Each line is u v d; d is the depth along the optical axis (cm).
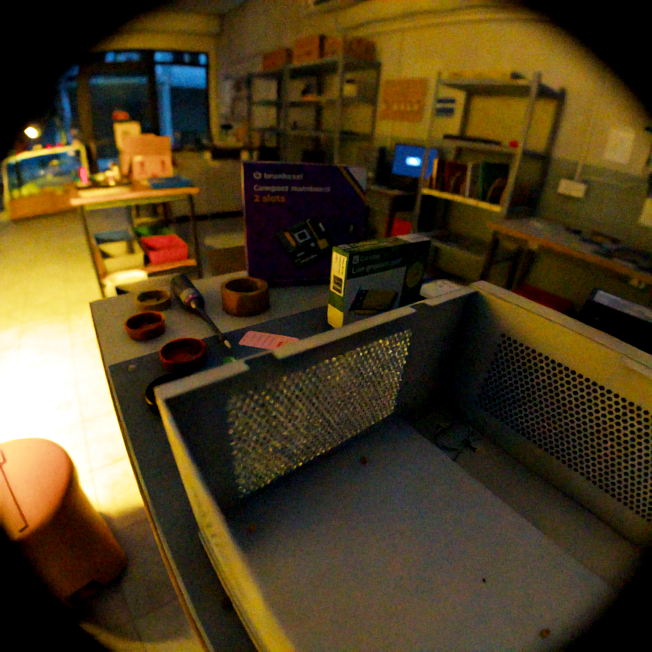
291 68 316.1
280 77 373.4
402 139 292.3
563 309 185.6
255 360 24.0
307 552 27.7
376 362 34.3
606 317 47.5
